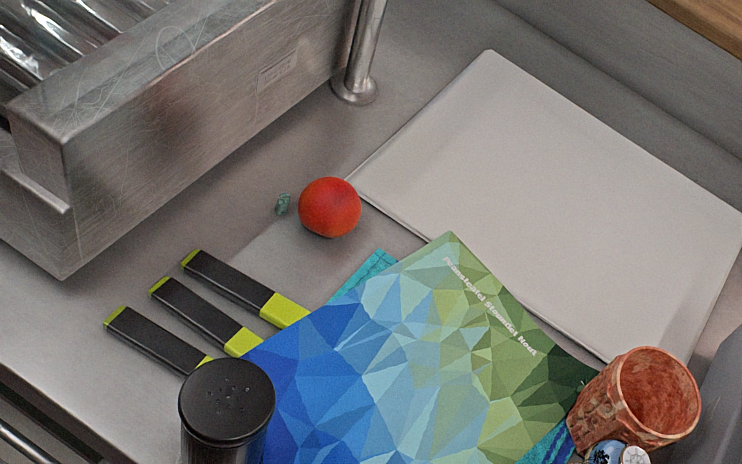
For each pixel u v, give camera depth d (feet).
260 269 2.304
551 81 3.229
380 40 3.046
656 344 2.578
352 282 2.356
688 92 3.240
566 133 3.036
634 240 2.821
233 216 2.379
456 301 2.432
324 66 2.665
